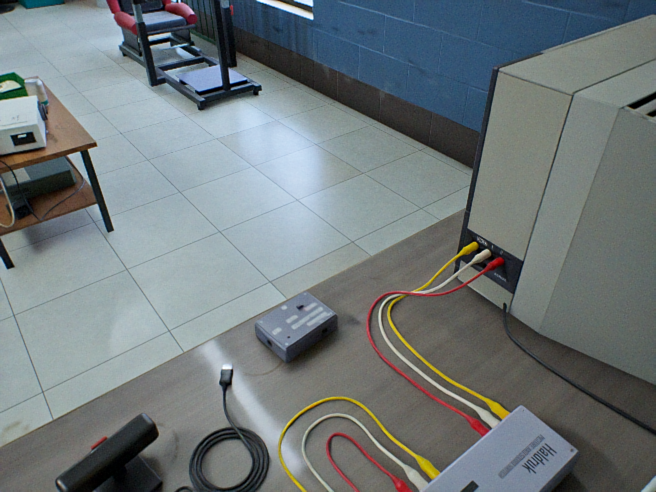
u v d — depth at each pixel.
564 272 0.627
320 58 3.226
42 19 4.918
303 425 0.598
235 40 4.033
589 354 0.665
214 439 0.585
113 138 2.861
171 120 3.047
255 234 2.135
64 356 1.624
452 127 2.562
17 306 1.805
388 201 2.329
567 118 0.547
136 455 0.540
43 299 1.832
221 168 2.582
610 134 0.517
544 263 0.645
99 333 1.701
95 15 5.026
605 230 0.569
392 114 2.884
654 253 0.550
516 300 0.708
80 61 3.920
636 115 0.494
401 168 2.569
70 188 2.151
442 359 0.674
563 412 0.610
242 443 0.581
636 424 0.596
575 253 0.605
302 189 2.416
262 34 3.675
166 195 2.382
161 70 3.527
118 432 0.536
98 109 3.185
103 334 1.697
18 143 1.800
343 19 2.912
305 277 1.917
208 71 3.431
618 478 0.545
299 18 3.245
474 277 0.683
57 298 1.836
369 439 0.584
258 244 2.080
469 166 2.569
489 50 2.225
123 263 1.990
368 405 0.619
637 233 0.550
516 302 0.709
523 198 0.632
